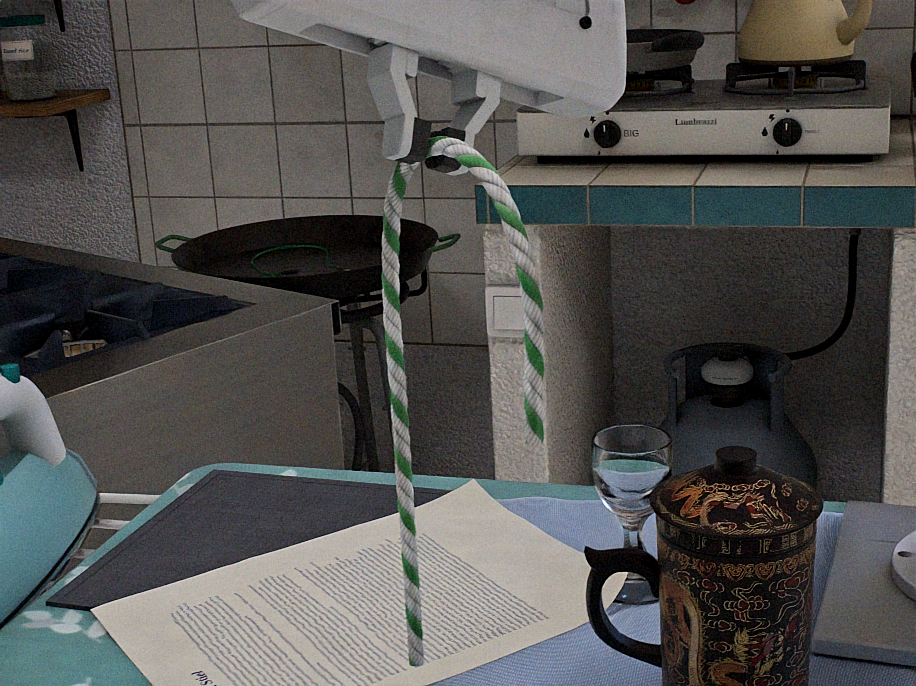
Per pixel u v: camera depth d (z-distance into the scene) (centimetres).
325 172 285.6
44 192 307.4
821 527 95.7
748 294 269.3
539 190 209.1
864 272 261.7
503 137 272.7
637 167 218.3
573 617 85.4
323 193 287.1
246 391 163.2
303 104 282.5
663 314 275.4
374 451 281.6
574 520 99.0
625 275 275.3
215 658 83.1
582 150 221.0
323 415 173.8
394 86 61.6
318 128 283.1
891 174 202.1
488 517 100.0
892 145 224.7
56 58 296.6
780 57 215.9
